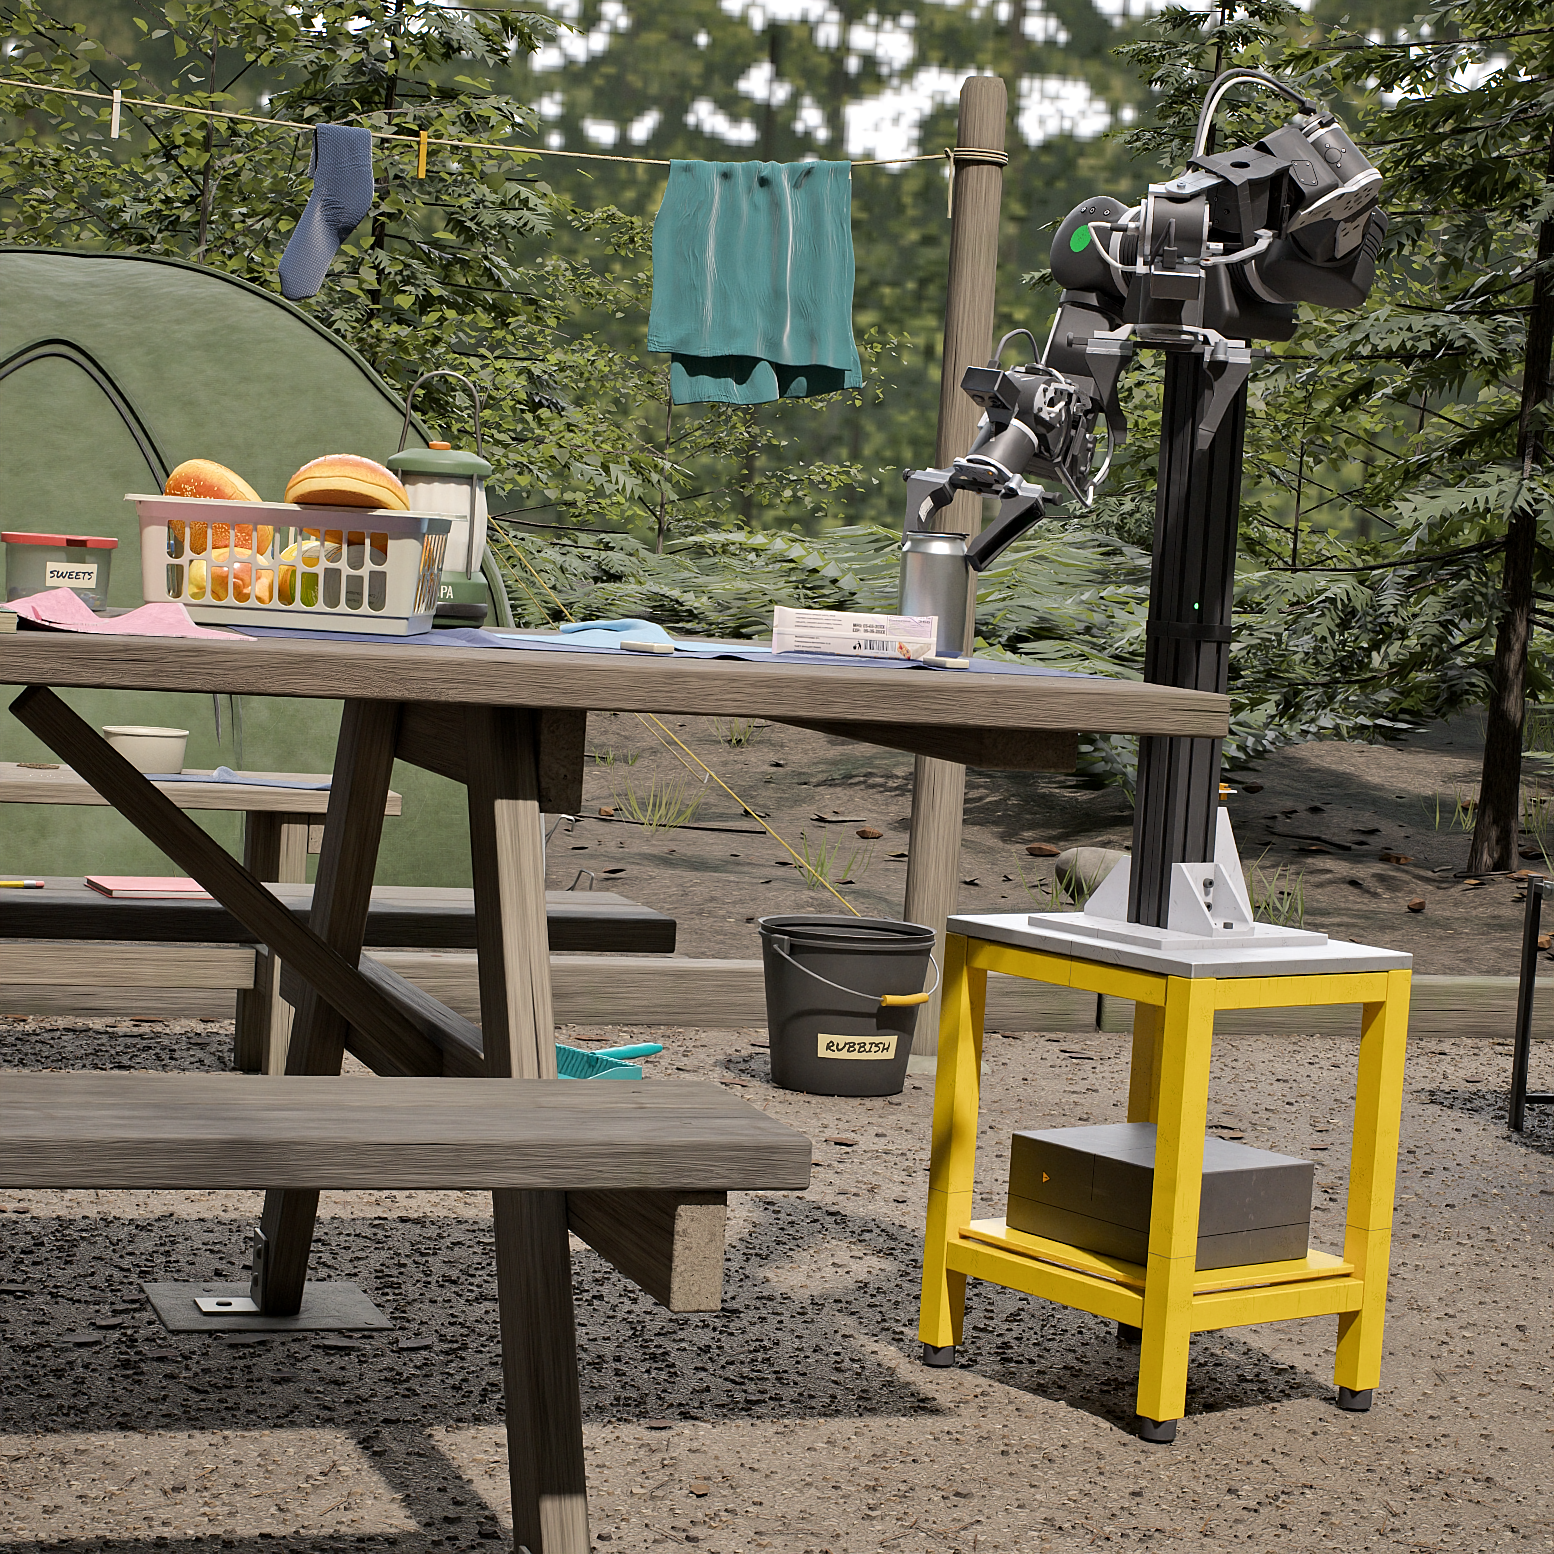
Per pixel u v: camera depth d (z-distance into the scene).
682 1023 6.068
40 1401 3.304
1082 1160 3.577
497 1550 2.924
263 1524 2.954
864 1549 2.995
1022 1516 3.127
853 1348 3.738
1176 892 3.549
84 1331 3.592
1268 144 3.148
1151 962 3.416
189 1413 3.297
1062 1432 3.436
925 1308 3.677
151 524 3.062
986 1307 3.981
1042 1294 3.538
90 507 7.506
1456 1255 4.447
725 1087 5.435
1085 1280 3.491
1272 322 3.506
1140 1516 3.151
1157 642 3.582
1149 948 3.469
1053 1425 3.461
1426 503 8.629
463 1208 4.359
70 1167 2.301
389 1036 3.116
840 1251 4.243
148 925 3.606
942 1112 3.658
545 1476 2.627
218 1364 3.492
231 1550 2.874
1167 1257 3.395
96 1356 3.491
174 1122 2.367
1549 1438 3.526
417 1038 3.124
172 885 3.716
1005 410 3.383
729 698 2.826
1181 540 3.546
